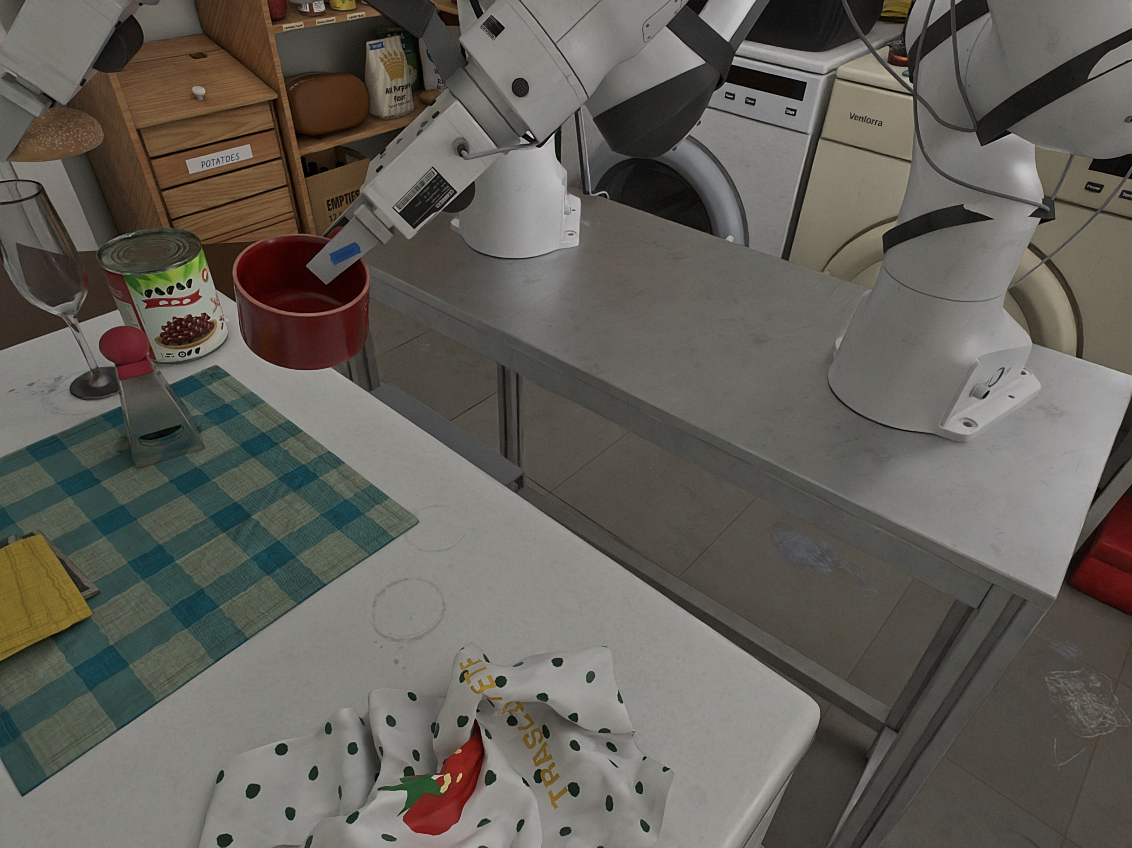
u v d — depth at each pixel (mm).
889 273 712
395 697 512
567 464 1992
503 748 509
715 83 622
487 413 2147
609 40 506
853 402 776
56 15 528
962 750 1426
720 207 1704
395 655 578
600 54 511
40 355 862
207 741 524
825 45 1506
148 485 708
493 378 2278
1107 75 497
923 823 1323
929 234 660
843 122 1479
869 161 1484
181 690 552
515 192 966
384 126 2585
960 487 695
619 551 1585
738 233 1725
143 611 602
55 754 514
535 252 1014
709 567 1739
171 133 2122
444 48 511
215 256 1678
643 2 494
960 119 635
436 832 448
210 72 2253
